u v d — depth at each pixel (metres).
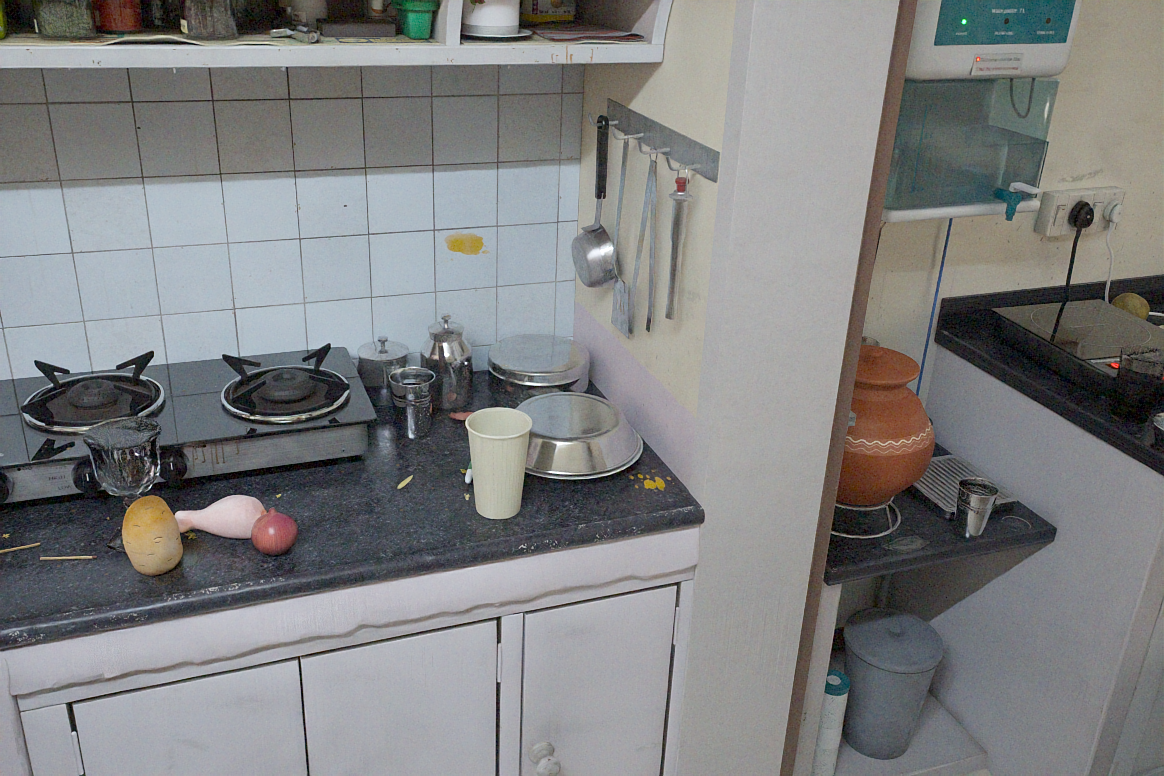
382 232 1.762
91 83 1.526
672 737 1.708
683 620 1.614
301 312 1.768
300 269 1.738
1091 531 1.957
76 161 1.560
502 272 1.866
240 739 1.418
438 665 1.485
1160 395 2.012
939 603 2.390
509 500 1.468
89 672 1.287
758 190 1.352
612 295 1.768
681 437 1.576
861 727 2.239
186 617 1.315
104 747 1.350
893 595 2.548
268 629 1.351
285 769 1.464
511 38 1.435
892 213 1.857
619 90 1.647
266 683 1.397
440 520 1.471
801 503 1.596
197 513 1.406
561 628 1.536
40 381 1.621
